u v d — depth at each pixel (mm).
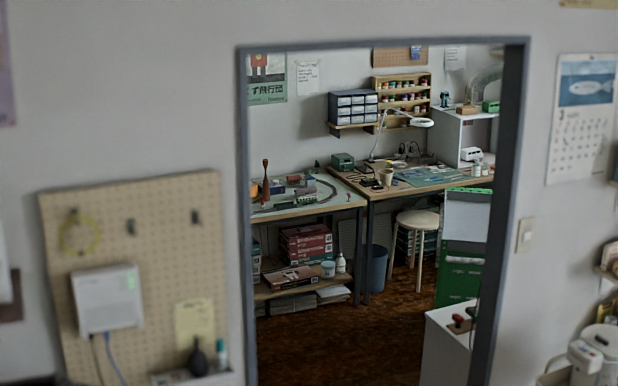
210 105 1622
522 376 2433
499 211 2151
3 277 1379
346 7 1672
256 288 4030
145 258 1665
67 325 1640
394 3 1719
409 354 3676
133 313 1656
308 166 4405
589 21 1999
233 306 1833
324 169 4458
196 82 1589
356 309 4145
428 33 1787
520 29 1902
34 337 1636
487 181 4238
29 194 1518
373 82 4345
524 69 1944
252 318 1859
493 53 2208
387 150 4599
